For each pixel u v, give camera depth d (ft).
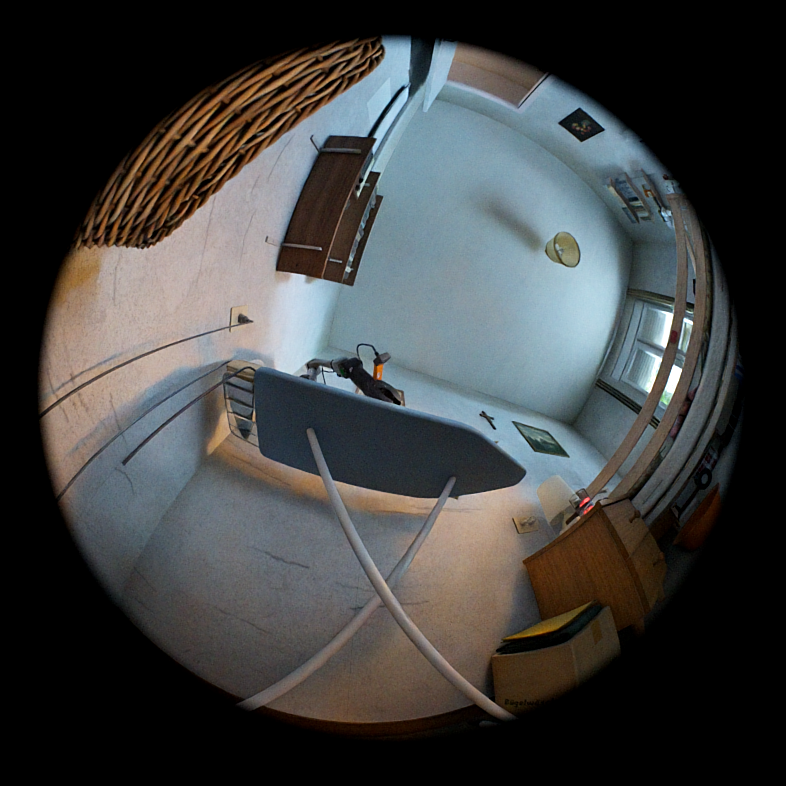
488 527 2.075
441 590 1.262
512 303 5.765
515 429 5.138
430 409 4.664
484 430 4.524
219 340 1.596
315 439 1.594
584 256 4.492
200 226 0.729
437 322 6.192
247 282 1.710
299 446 1.812
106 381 0.345
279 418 1.675
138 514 0.489
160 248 0.487
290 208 1.704
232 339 1.821
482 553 1.705
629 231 2.834
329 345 6.565
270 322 2.573
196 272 0.952
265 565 1.055
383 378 5.450
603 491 2.941
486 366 6.790
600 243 3.976
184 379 1.200
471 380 7.037
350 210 2.574
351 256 3.347
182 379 1.173
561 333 6.058
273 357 3.026
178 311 0.926
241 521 1.304
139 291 0.473
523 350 6.466
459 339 6.409
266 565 1.060
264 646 0.379
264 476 1.874
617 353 5.607
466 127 2.584
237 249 1.302
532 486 3.007
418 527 1.937
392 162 3.735
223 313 1.522
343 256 2.965
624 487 1.331
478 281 5.542
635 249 3.183
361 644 0.668
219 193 0.676
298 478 2.050
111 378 0.390
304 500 1.831
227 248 1.166
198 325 1.221
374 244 5.146
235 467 1.782
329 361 2.881
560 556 1.122
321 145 1.244
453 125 2.610
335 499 1.165
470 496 2.547
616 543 0.614
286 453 1.866
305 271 2.179
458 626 0.884
